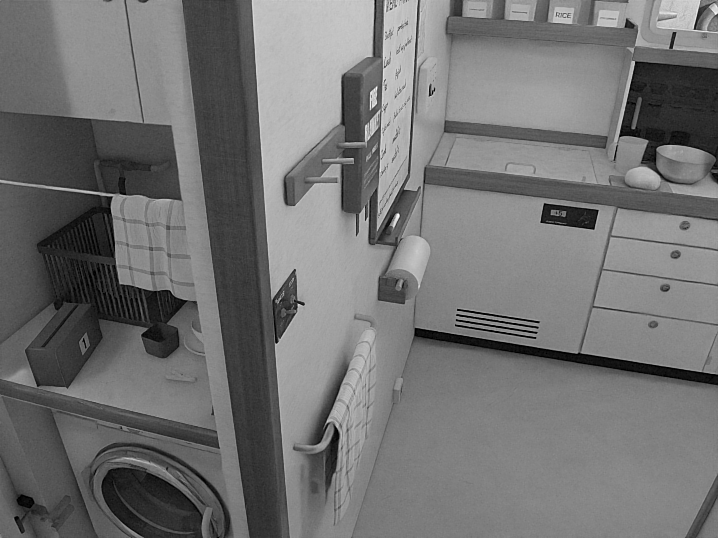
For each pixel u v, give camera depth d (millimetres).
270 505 1067
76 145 1635
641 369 2737
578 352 2781
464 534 1998
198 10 653
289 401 1074
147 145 1669
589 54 2640
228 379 932
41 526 1633
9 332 1488
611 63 2634
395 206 1815
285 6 794
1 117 1366
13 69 1285
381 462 2272
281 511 1083
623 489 2163
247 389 931
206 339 918
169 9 673
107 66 1222
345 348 1470
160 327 1466
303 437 1203
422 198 2533
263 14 731
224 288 842
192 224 816
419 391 2627
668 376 2718
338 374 1435
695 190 2372
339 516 1314
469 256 2605
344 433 1215
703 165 2332
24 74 1284
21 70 1281
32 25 1219
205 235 819
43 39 1229
